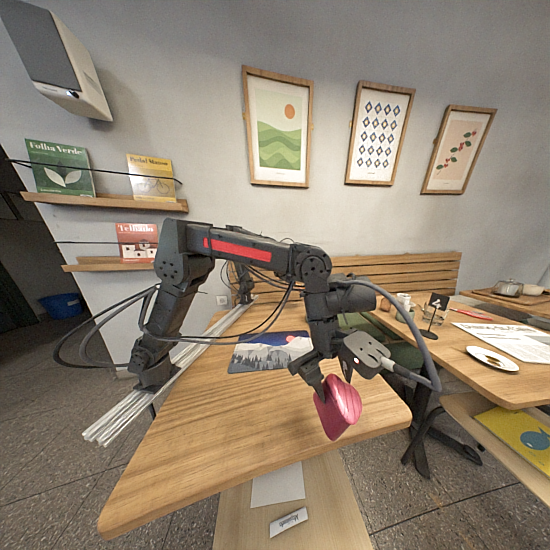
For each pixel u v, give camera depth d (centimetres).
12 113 74.8
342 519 38.6
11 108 74.4
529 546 62.1
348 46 90.0
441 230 140.9
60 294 216.0
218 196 97.5
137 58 76.3
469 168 126.4
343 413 22.7
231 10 77.8
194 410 35.1
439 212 134.7
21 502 71.5
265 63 84.8
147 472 27.0
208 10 76.5
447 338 59.2
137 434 88.6
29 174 80.7
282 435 30.7
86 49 70.1
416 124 109.4
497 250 161.6
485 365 48.0
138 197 85.6
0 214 180.4
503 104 117.7
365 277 23.6
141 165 85.2
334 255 127.0
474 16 98.9
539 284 189.0
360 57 92.5
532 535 64.0
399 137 108.4
